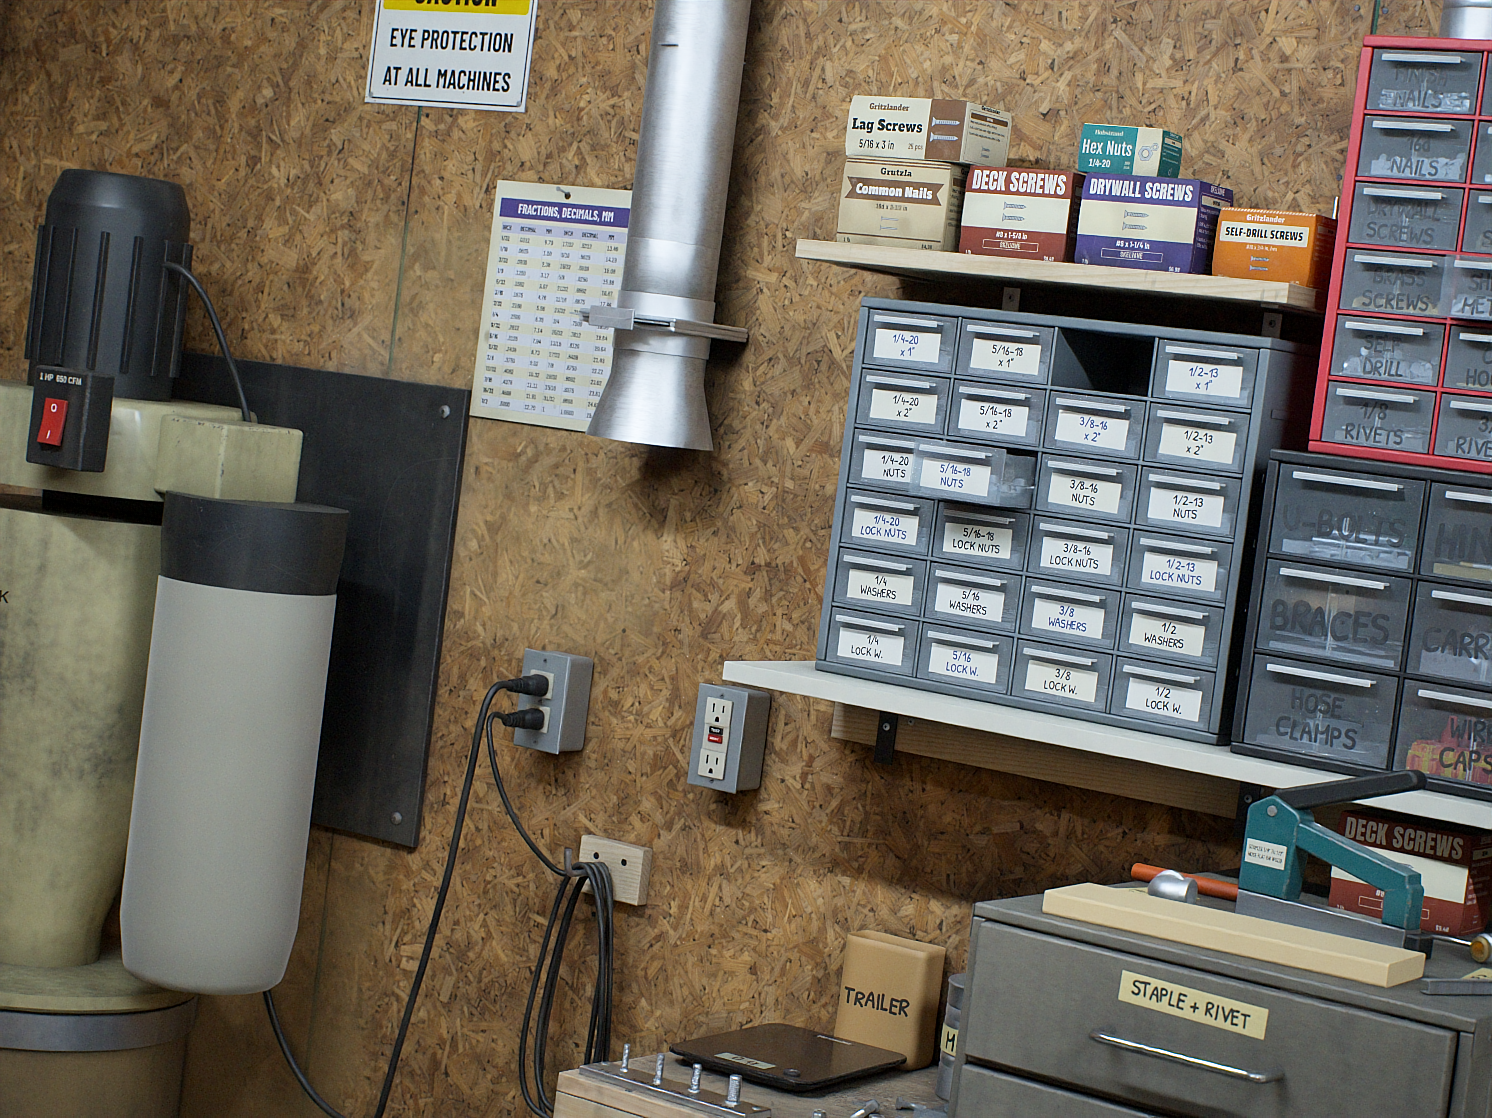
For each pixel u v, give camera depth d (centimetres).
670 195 325.7
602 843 341.6
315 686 341.7
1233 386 282.1
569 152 349.5
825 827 326.6
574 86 349.3
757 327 333.5
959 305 318.6
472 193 357.7
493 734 353.7
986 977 250.2
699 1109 285.2
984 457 288.9
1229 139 301.1
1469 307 266.1
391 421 362.5
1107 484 289.4
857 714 322.2
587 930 344.9
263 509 334.0
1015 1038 248.4
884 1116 291.8
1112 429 289.3
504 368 353.6
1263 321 298.1
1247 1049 236.4
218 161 382.1
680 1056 306.6
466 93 358.5
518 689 338.3
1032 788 312.0
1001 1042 249.2
